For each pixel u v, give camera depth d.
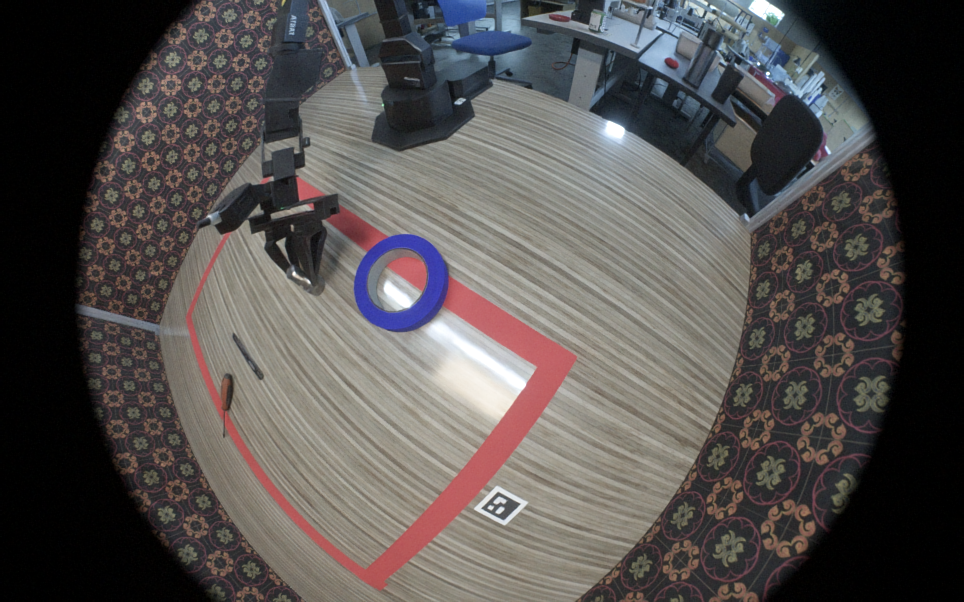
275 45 0.098
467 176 0.354
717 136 1.081
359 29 1.849
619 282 0.300
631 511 0.207
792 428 0.097
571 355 0.277
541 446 0.248
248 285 0.321
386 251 0.296
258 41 0.226
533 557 0.195
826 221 0.113
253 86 0.318
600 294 0.296
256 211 0.374
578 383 0.267
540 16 0.652
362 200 0.352
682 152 1.335
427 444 0.252
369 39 2.117
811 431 0.071
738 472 0.135
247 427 0.245
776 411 0.131
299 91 0.157
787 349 0.153
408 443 0.252
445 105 0.365
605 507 0.215
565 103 0.413
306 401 0.265
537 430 0.254
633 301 0.292
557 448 0.246
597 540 0.197
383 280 0.311
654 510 0.202
